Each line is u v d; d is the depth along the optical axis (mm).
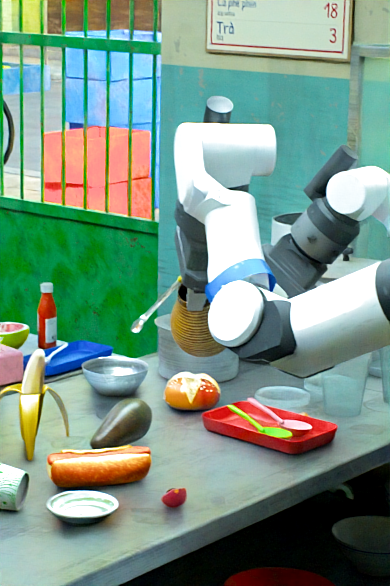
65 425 2347
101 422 2424
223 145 1871
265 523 3009
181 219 1958
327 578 2749
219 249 1817
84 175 5269
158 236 4958
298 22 4447
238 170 1890
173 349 2646
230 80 4661
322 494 3053
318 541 2922
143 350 5236
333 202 2278
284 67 4524
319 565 2807
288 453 2285
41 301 4223
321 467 2232
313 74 4461
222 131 1878
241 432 2334
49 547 1914
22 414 2238
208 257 1981
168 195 4901
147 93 8773
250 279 1793
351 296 1652
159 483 2152
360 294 1644
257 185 4663
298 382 2672
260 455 2280
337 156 2313
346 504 3041
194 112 4773
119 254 5231
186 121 4800
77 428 2391
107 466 2119
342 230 2310
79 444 2314
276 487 2145
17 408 2489
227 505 2071
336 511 3051
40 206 5416
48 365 4074
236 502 2083
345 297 1657
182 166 1869
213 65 4693
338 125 4436
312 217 2323
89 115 8651
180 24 4749
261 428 2346
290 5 4455
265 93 4585
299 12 4439
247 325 1715
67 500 2037
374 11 4293
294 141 4546
